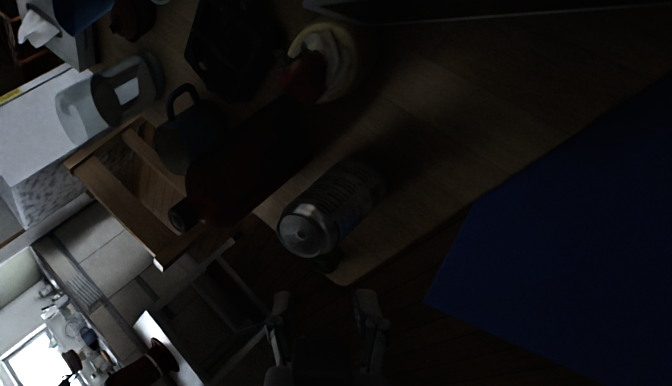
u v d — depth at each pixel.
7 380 2.487
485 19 0.259
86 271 2.298
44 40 0.676
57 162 1.668
